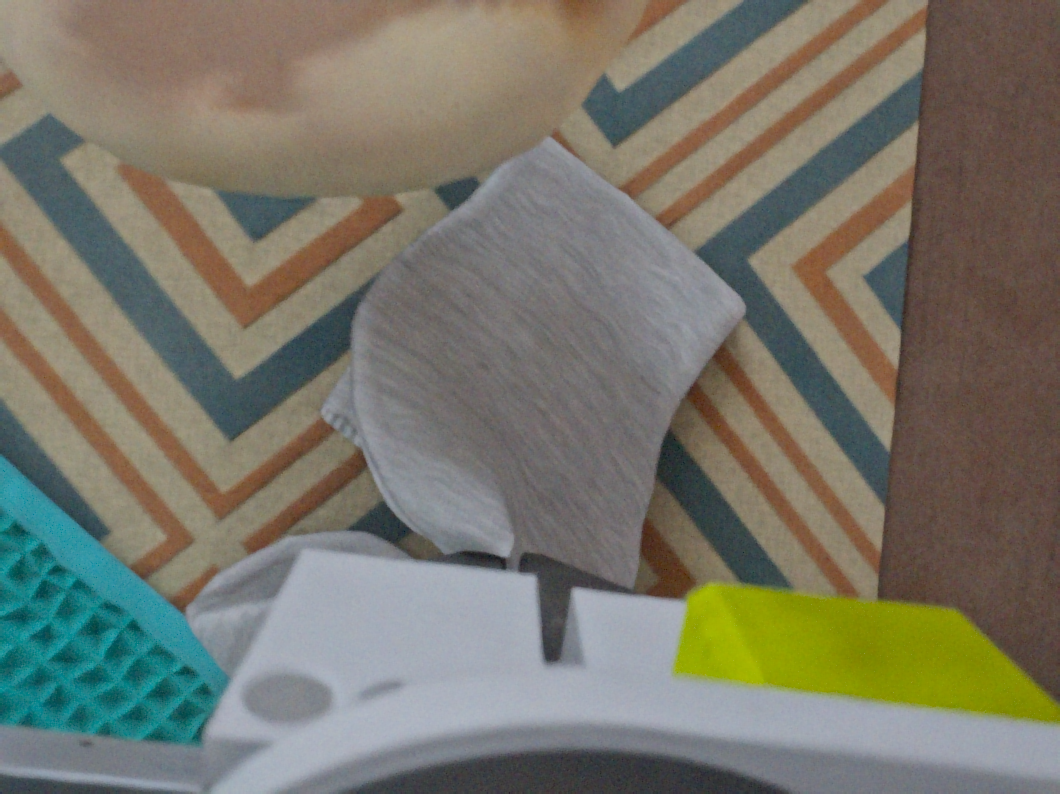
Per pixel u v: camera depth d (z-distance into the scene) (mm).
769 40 194
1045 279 206
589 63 120
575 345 171
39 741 67
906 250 198
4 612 160
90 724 156
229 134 107
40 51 106
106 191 171
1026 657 203
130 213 171
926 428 200
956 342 202
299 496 175
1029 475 204
